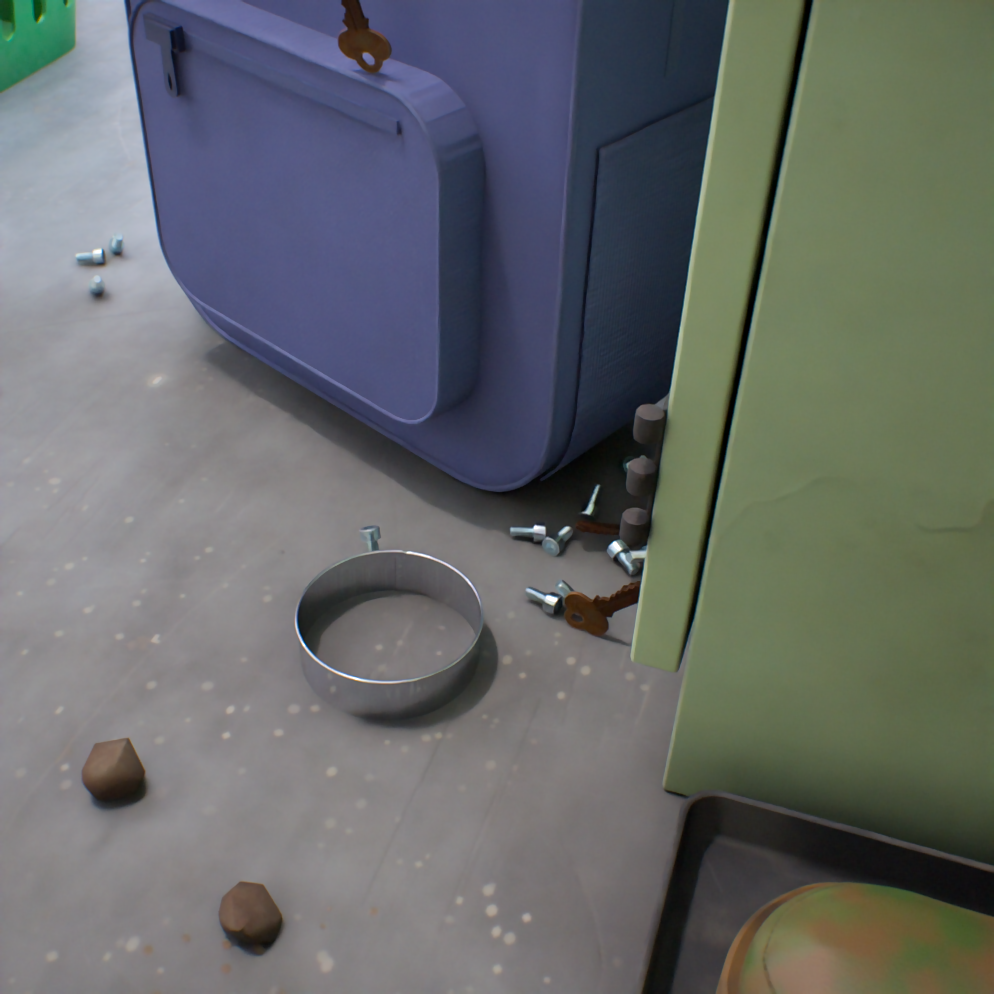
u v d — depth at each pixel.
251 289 0.662
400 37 0.537
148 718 0.536
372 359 0.616
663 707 0.551
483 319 0.589
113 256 0.839
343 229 0.584
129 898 0.470
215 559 0.614
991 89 0.314
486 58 0.513
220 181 0.635
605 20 0.484
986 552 0.397
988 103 0.316
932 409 0.372
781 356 0.378
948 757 0.454
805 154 0.339
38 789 0.506
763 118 0.338
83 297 0.797
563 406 0.594
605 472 0.678
